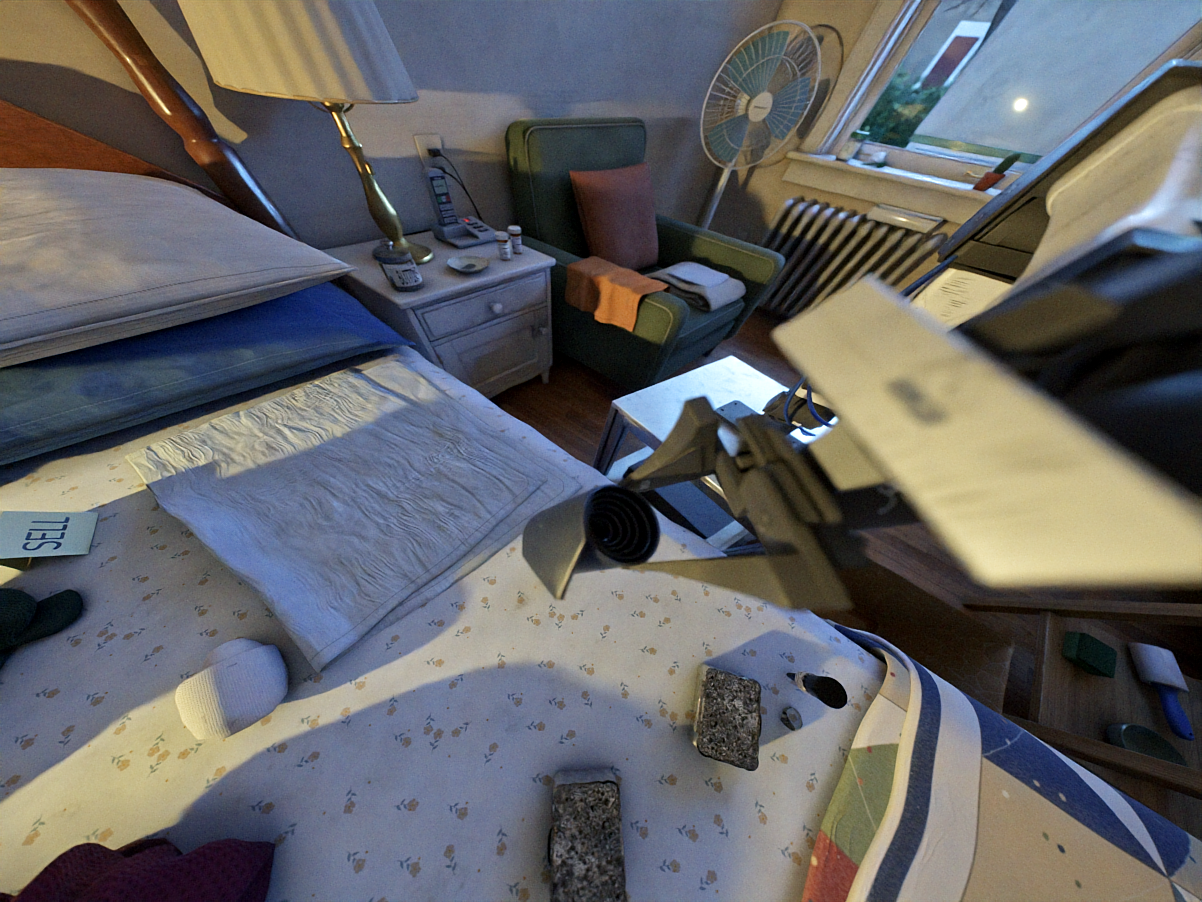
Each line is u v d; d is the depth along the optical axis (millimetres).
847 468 100
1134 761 519
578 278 926
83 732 267
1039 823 267
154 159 558
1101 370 94
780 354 1686
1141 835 270
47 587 330
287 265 423
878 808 270
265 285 417
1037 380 110
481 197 961
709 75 1166
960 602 950
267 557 355
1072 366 97
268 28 408
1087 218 159
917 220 1219
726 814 271
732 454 534
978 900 240
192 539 371
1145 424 73
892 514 121
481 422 510
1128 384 89
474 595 356
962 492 57
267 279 415
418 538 387
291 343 466
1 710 271
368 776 266
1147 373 88
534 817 260
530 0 718
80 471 410
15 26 420
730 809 273
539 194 935
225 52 426
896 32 1056
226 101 562
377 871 237
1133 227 113
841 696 279
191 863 207
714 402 610
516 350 1069
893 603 789
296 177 684
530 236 1039
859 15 1069
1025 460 52
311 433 468
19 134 441
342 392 523
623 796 272
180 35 494
